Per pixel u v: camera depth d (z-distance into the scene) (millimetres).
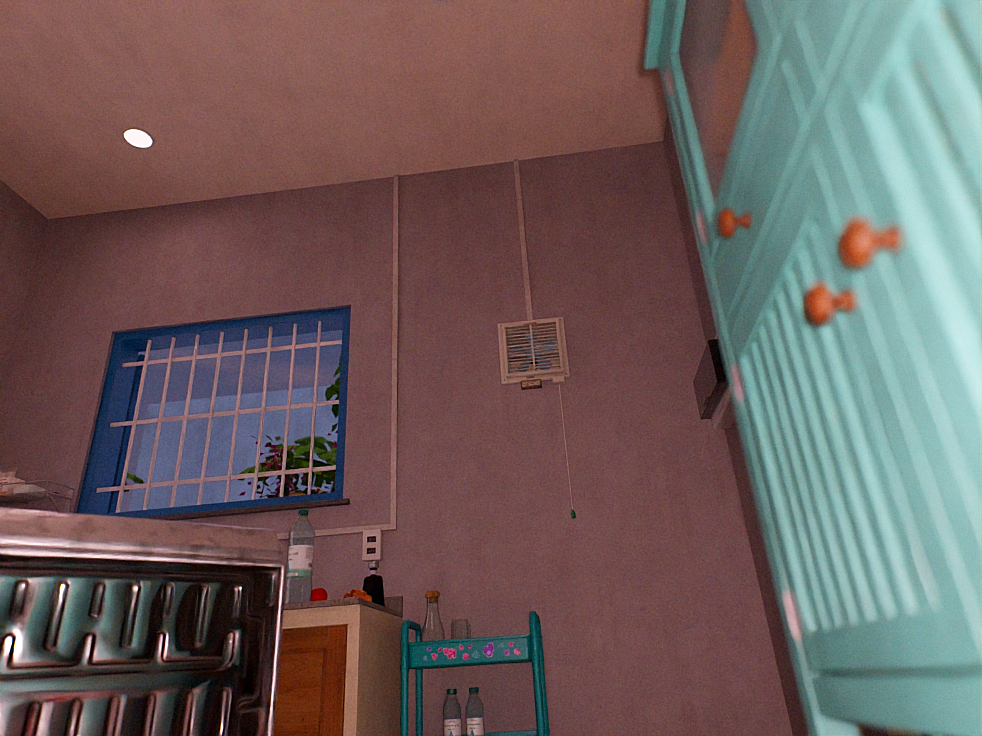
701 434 2758
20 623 1319
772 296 746
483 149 3397
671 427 2786
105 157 3313
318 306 3252
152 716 1402
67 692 1327
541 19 2754
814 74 578
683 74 1099
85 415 3154
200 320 3302
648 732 2343
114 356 3297
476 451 2845
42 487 3024
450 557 2673
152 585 1483
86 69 2858
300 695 2026
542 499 2725
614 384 2896
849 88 518
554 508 2704
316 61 2875
